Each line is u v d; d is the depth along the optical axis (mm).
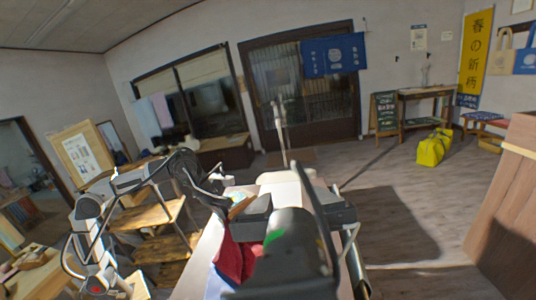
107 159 1222
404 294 890
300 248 105
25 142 5153
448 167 1827
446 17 2089
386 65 2605
